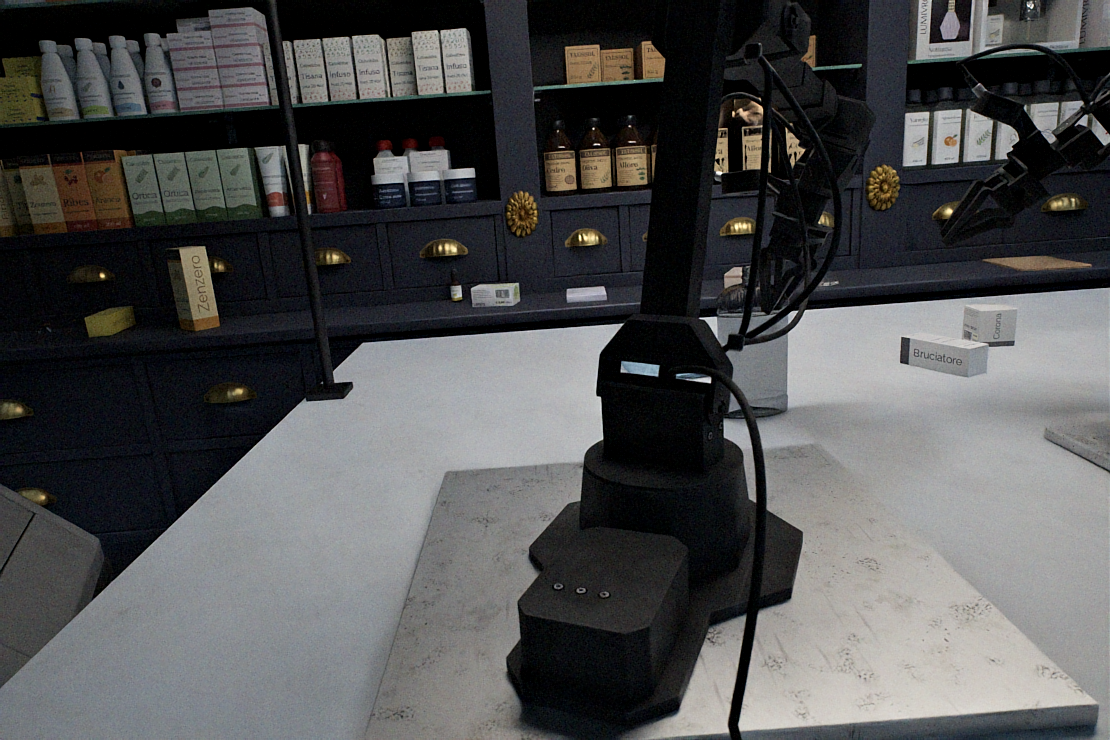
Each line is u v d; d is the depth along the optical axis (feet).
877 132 5.740
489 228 5.872
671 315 1.785
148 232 5.760
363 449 2.994
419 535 2.221
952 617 1.576
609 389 1.859
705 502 1.702
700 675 1.453
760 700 1.374
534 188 5.760
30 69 5.734
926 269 5.770
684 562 1.562
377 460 2.861
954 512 2.126
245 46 5.551
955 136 5.872
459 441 3.006
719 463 1.794
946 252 6.012
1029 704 1.316
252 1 5.773
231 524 2.390
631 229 5.912
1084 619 1.611
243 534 2.312
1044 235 6.037
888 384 3.342
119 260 5.839
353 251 5.882
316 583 1.990
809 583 1.740
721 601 1.643
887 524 1.990
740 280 5.510
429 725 1.371
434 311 5.476
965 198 3.050
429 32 5.579
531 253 5.888
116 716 1.526
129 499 5.594
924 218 5.968
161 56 5.603
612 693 1.357
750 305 1.746
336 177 5.864
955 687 1.371
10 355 5.189
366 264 5.912
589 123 5.840
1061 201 5.904
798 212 2.347
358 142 6.600
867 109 2.442
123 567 5.736
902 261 6.019
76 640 1.806
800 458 2.470
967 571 1.825
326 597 1.917
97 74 5.608
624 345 1.845
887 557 1.828
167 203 5.791
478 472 2.549
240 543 2.253
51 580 2.540
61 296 5.895
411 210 5.784
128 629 1.837
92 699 1.584
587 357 4.233
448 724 1.370
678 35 1.791
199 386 5.389
